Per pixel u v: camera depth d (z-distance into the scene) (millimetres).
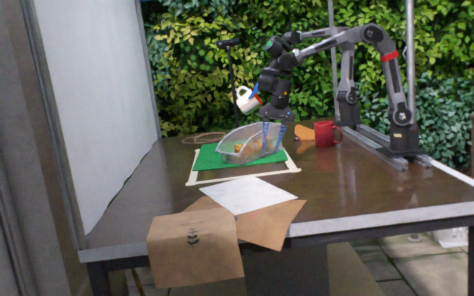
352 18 3517
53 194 1639
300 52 1357
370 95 3687
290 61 1354
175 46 3608
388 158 1393
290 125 2295
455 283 2232
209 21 3699
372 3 3592
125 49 1877
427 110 3654
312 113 3626
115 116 1576
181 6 3521
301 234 1036
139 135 1954
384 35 1301
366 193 1166
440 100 3559
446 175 1228
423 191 1129
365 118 3694
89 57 1347
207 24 3515
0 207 1535
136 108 1957
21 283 1608
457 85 3679
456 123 3604
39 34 924
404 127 1369
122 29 1866
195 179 1504
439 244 2652
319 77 3608
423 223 1048
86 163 1178
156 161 1852
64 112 1072
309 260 1828
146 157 1956
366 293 1854
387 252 2634
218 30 3658
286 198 1199
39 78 933
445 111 3559
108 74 1547
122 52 1808
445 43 3480
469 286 1121
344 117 1972
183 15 3590
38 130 1578
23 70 1519
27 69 1549
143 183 1537
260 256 1817
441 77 3737
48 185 1607
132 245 1031
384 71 1363
